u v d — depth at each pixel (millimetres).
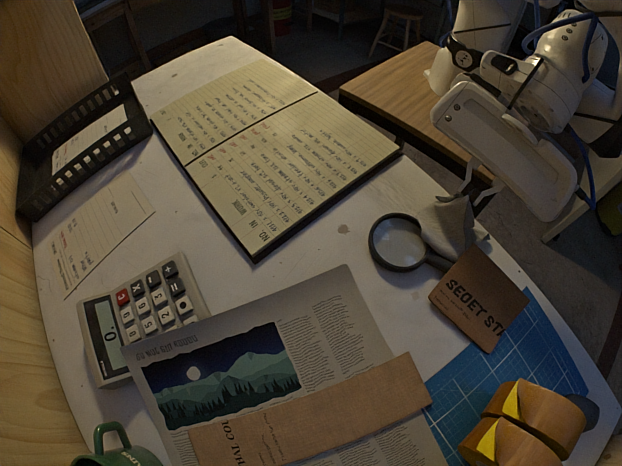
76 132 487
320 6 2114
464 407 269
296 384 288
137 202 395
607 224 1244
